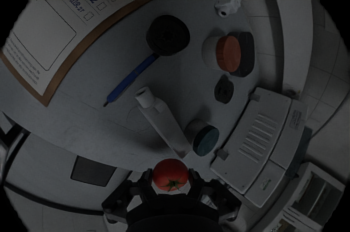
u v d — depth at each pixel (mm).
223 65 172
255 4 168
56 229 410
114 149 165
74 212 890
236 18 208
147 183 127
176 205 91
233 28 215
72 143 120
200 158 336
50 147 665
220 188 114
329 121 196
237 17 209
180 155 188
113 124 151
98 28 89
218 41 158
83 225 783
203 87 227
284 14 116
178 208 86
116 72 128
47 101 81
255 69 364
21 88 52
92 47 98
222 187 115
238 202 82
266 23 199
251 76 357
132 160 193
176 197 104
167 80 176
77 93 108
